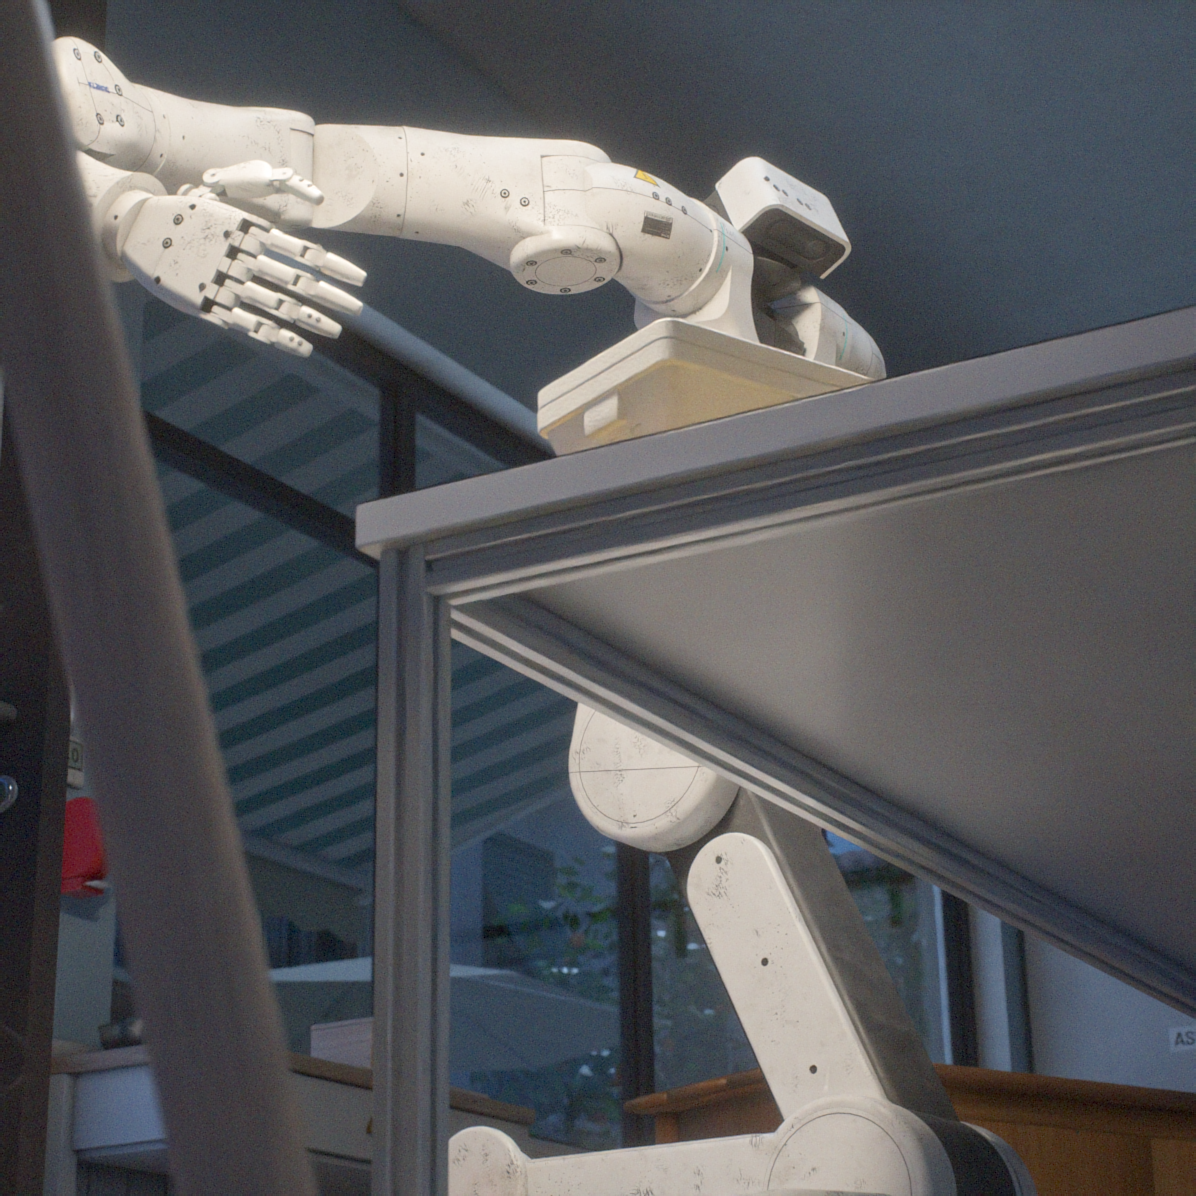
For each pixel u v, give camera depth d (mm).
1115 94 6450
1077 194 6922
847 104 6466
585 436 1577
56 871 2864
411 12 6047
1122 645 1693
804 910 2162
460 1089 4796
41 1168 2760
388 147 2216
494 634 1556
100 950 4519
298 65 5597
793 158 6711
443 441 6332
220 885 608
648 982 6367
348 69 5770
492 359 6077
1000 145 6671
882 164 6749
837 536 1500
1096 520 1484
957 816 2083
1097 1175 3814
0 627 2971
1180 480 1431
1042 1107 3792
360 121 5772
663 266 2284
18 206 661
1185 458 1402
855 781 1982
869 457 1367
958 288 7423
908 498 1370
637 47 6203
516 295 6235
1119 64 6320
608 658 1667
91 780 621
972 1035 8062
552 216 2228
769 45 6206
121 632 625
